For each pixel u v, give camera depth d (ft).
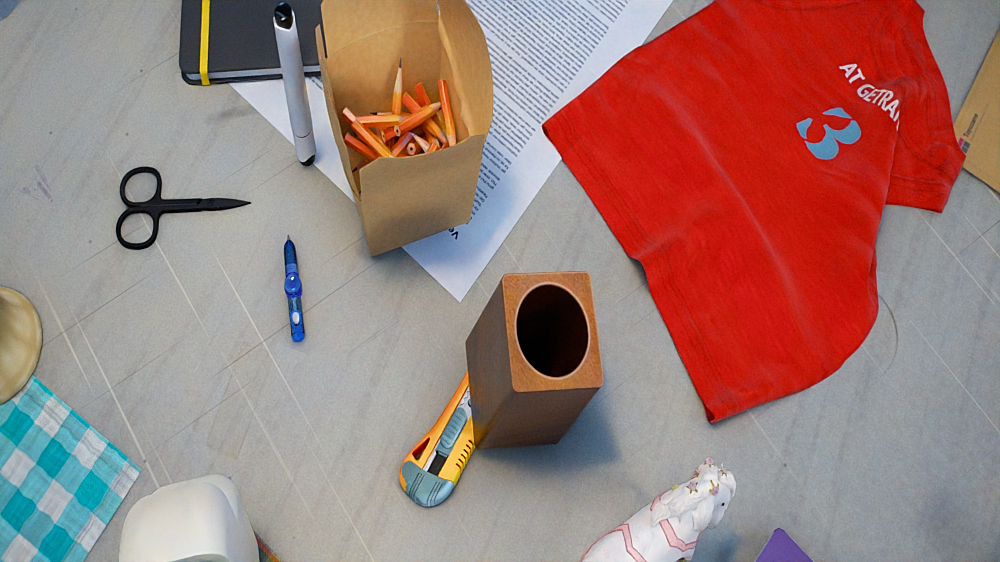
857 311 2.972
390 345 2.959
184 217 3.094
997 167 3.176
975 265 3.072
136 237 3.069
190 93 3.247
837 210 3.083
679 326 2.983
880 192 3.083
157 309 2.989
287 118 3.217
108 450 2.837
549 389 2.509
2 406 2.877
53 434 2.851
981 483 2.840
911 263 3.071
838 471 2.846
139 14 3.349
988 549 2.776
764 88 3.271
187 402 2.892
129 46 3.305
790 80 3.283
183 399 2.895
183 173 3.146
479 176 3.154
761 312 2.985
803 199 3.131
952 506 2.816
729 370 2.937
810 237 3.087
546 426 2.726
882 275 3.056
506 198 3.128
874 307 2.993
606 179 3.148
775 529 2.788
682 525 2.497
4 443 2.840
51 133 3.190
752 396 2.875
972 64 3.323
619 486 2.824
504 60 3.303
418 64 3.081
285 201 3.117
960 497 2.825
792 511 2.806
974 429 2.894
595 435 2.873
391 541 2.763
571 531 2.779
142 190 3.124
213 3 3.303
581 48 3.323
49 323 2.970
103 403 2.888
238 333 2.966
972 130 3.222
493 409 2.638
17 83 3.252
